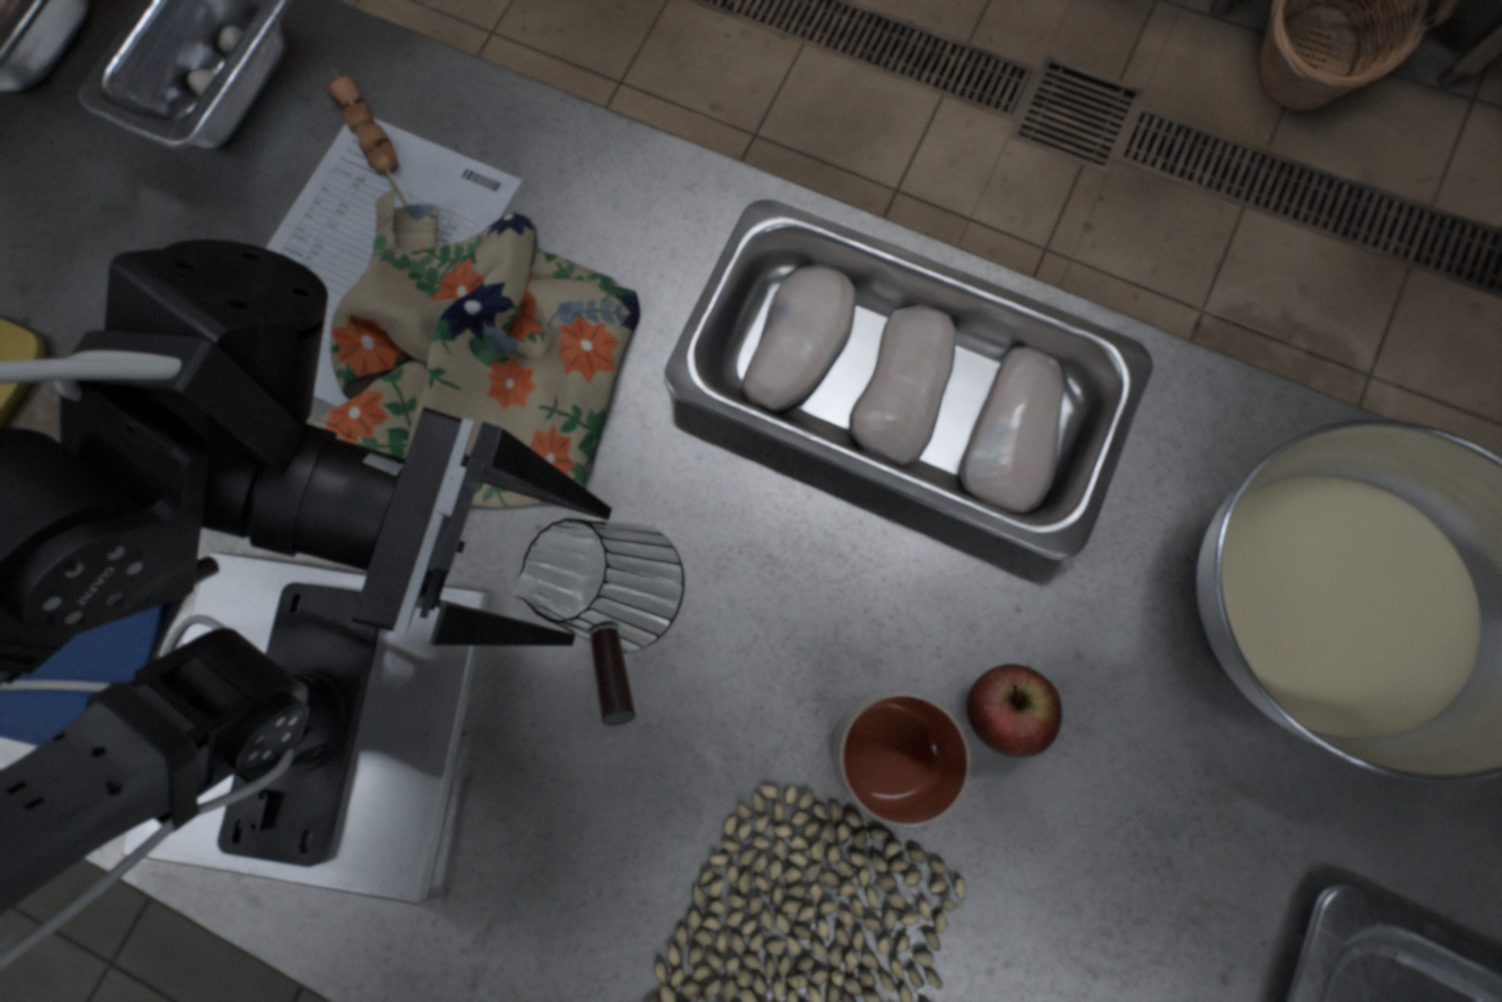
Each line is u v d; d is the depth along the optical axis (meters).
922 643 0.620
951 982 0.569
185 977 1.390
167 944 1.402
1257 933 0.567
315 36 0.765
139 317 0.319
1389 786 0.583
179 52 0.727
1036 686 0.554
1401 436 0.556
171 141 0.671
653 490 0.655
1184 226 1.597
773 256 0.676
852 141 1.672
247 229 0.724
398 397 0.655
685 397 0.629
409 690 0.613
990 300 0.635
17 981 1.402
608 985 0.579
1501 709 0.544
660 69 1.730
